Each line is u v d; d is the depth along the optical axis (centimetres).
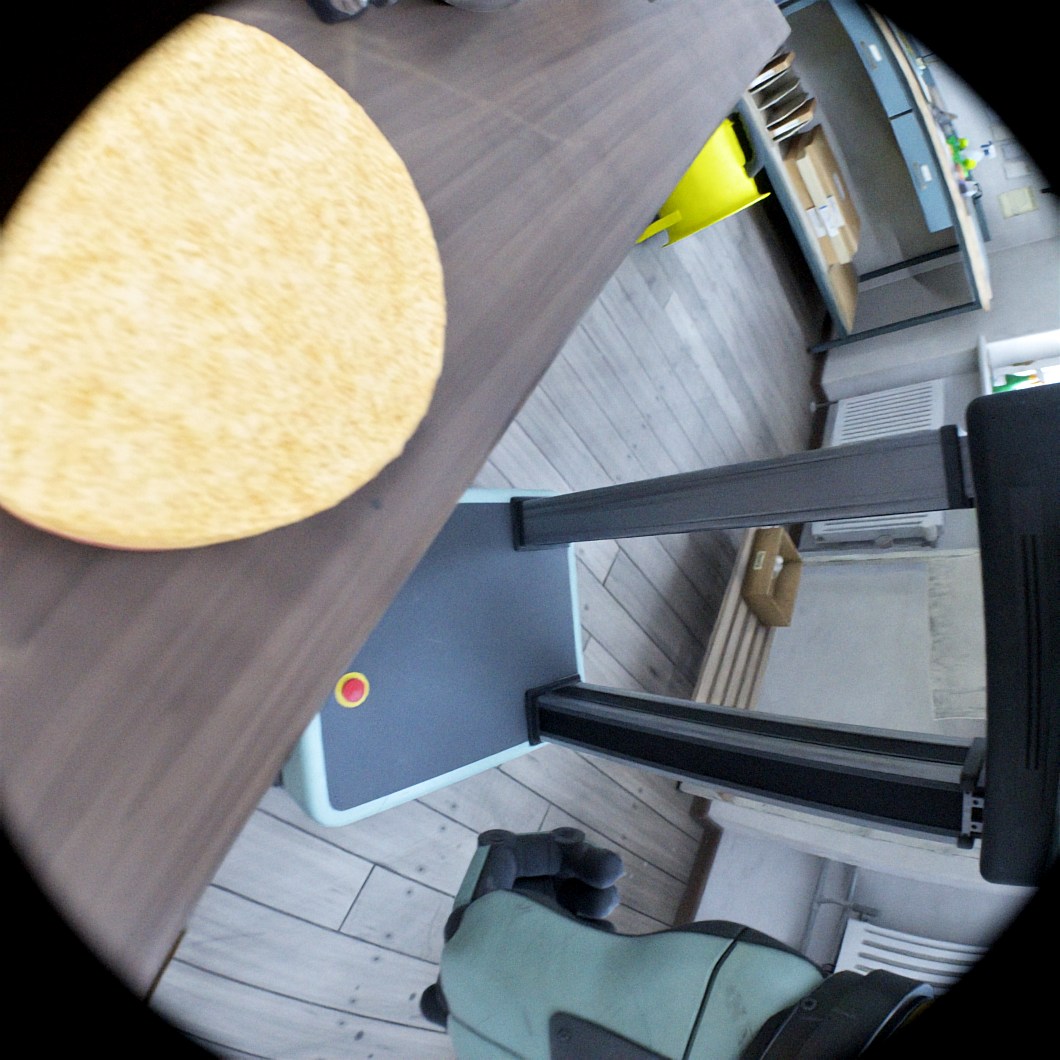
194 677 8.1
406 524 10.9
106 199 5.5
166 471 5.9
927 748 55.8
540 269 14.3
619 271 170.3
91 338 5.4
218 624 8.4
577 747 87.8
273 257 7.0
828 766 58.2
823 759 58.8
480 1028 13.2
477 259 12.8
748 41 29.0
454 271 12.3
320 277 7.5
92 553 7.3
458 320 12.3
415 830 106.4
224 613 8.5
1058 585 39.7
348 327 7.7
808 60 231.0
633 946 12.4
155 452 5.8
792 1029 9.1
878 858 131.6
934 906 124.3
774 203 278.3
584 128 16.3
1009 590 42.6
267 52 7.0
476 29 13.4
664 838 163.2
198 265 6.3
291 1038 83.4
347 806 71.8
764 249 258.7
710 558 194.2
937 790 49.8
